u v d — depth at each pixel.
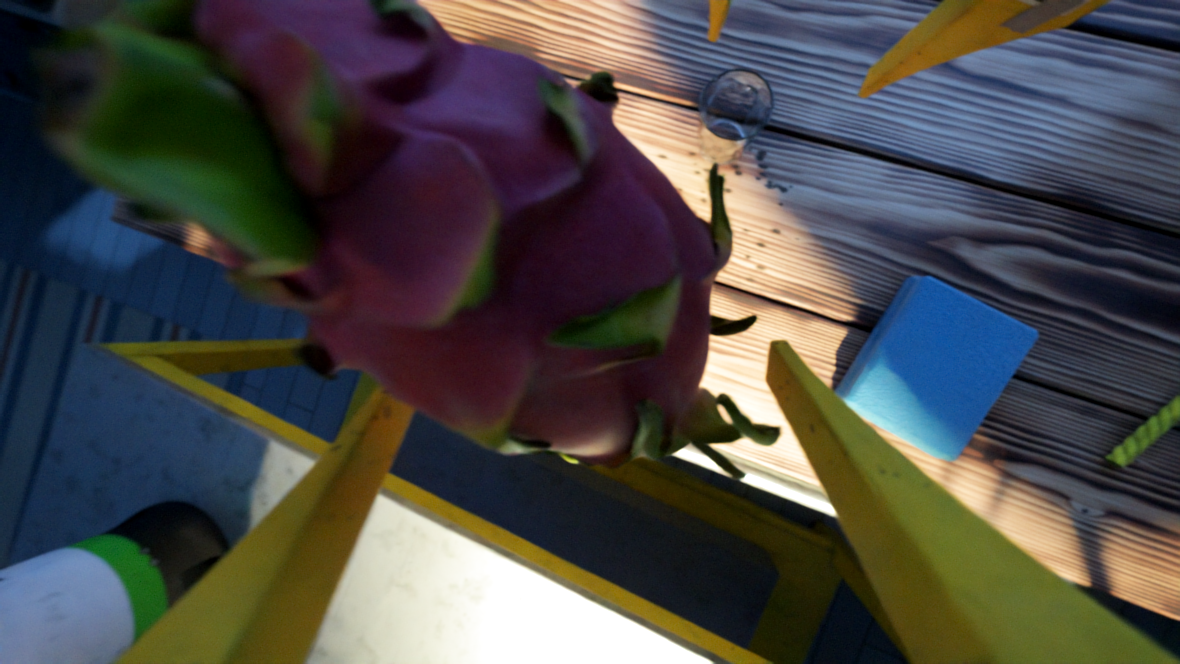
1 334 1.484
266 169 0.055
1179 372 0.267
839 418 0.081
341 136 0.051
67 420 0.553
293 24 0.052
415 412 0.994
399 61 0.057
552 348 0.070
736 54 0.308
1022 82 0.281
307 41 0.050
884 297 0.292
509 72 0.068
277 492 0.508
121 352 0.567
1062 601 0.052
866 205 0.294
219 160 0.051
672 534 0.908
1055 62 0.278
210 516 0.521
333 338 0.072
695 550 0.901
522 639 0.463
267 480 0.510
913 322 0.269
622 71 0.320
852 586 0.858
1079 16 0.113
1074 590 0.053
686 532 0.903
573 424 0.084
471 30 0.337
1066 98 0.277
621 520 0.923
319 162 0.051
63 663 0.370
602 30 0.322
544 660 0.460
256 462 0.513
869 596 0.803
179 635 0.060
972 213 0.285
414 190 0.057
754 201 0.305
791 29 0.302
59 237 1.456
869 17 0.295
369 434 0.094
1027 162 0.280
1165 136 0.269
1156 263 0.270
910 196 0.290
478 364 0.069
